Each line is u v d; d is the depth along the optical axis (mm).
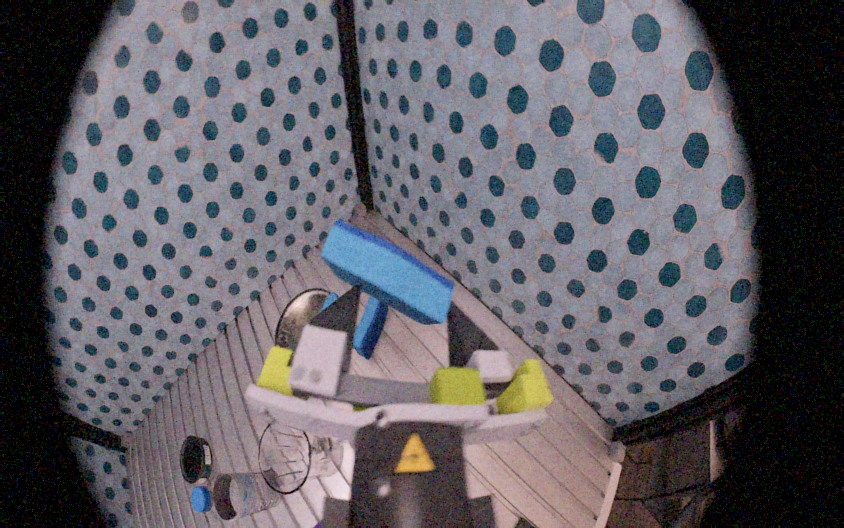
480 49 194
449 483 56
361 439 71
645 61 70
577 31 107
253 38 208
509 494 242
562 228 232
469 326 138
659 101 75
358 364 381
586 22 95
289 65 280
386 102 364
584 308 248
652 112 86
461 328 135
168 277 255
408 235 554
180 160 208
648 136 99
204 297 341
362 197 592
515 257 322
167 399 290
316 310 437
